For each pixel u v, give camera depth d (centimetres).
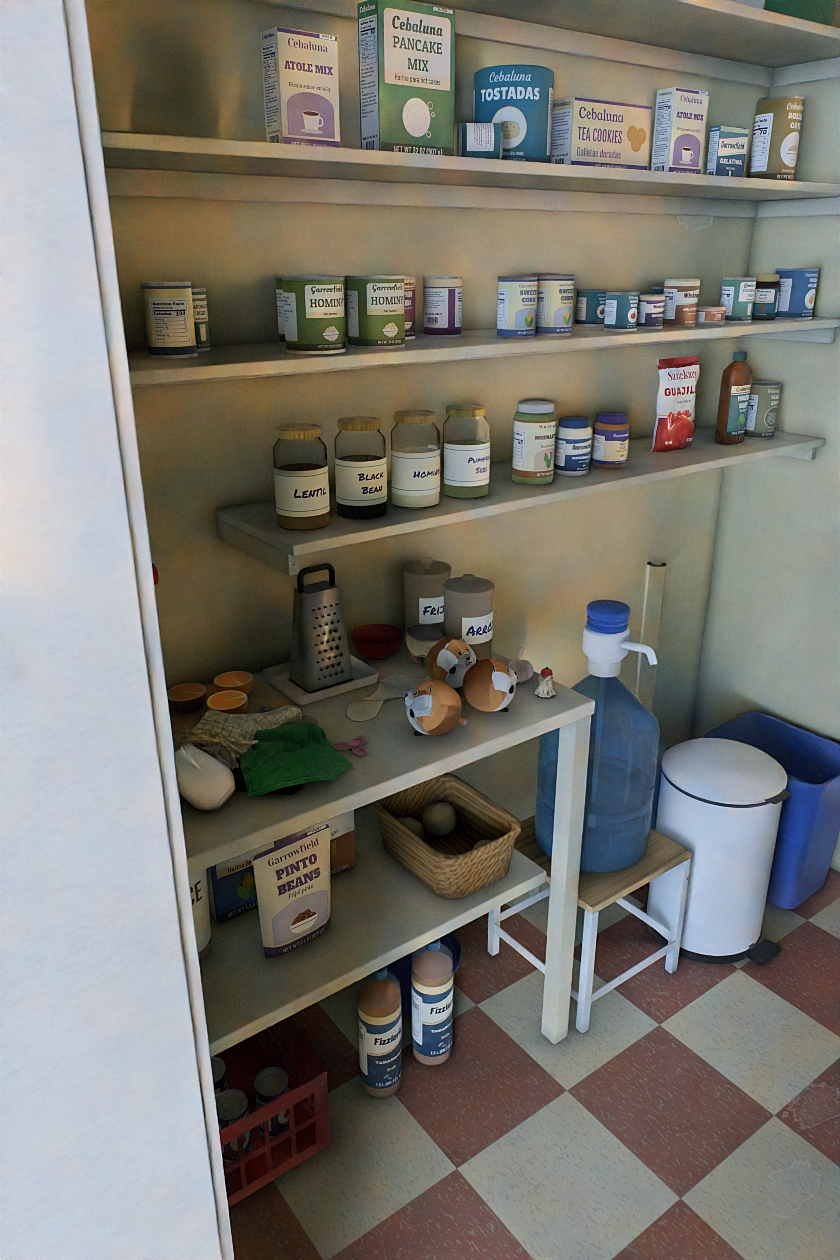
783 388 248.1
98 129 63.1
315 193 166.5
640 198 214.4
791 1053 207.5
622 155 182.2
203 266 160.3
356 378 185.5
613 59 197.7
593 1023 215.8
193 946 89.3
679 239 229.1
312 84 141.6
